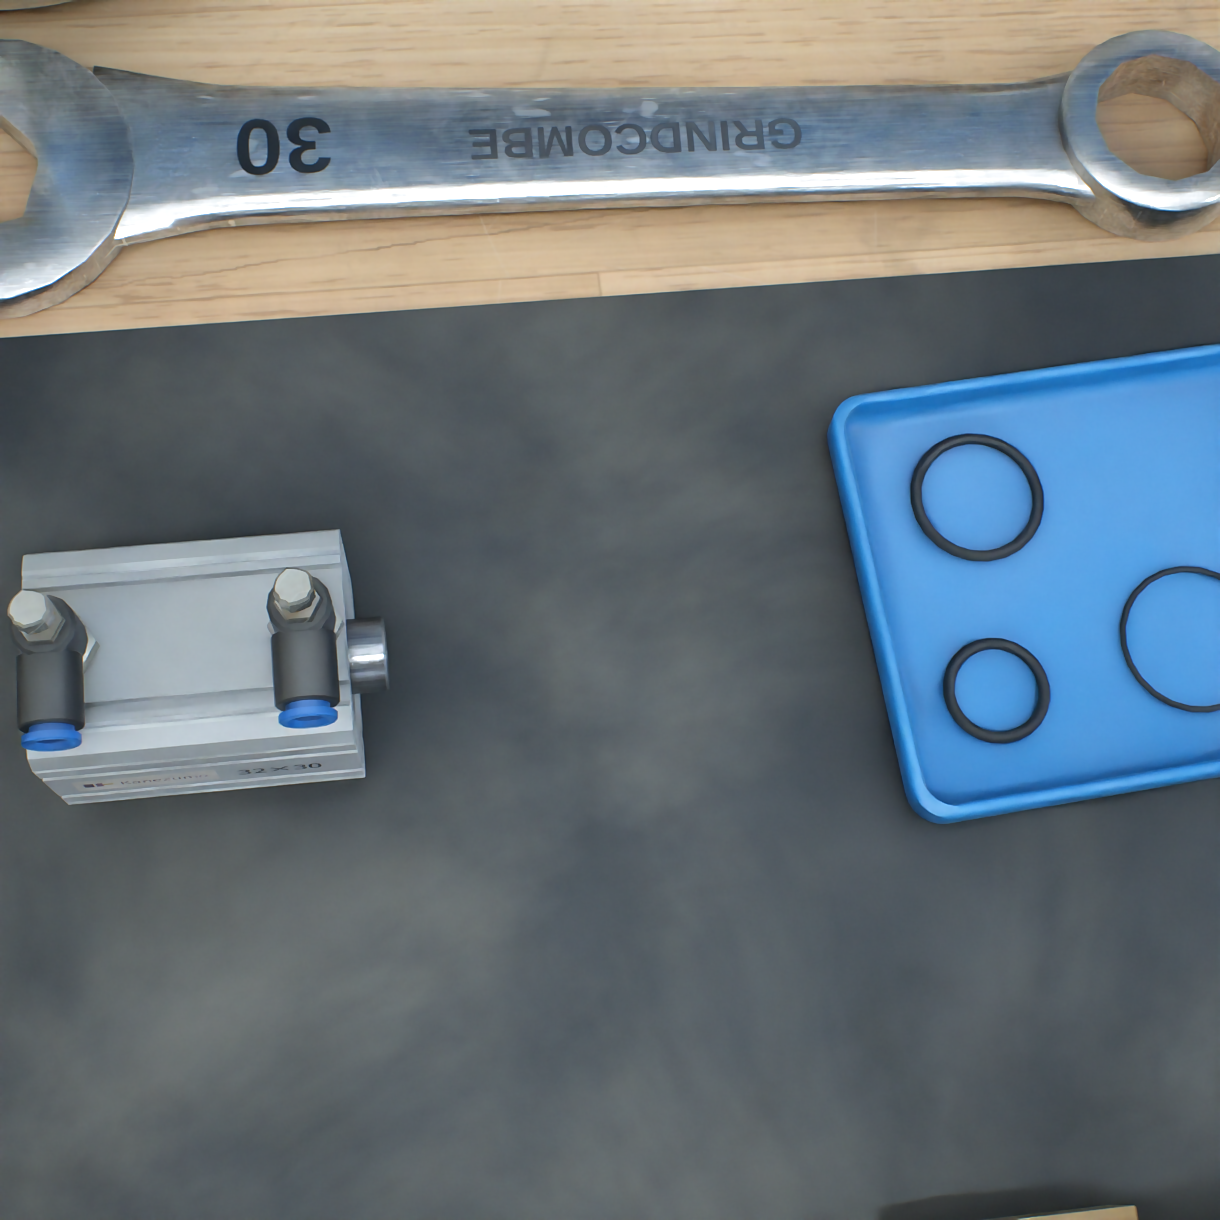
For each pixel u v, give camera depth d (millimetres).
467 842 419
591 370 453
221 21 476
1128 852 428
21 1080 398
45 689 358
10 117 451
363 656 398
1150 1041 417
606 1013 410
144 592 383
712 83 480
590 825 422
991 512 446
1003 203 476
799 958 416
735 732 430
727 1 488
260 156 454
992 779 428
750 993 414
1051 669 436
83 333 447
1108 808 431
